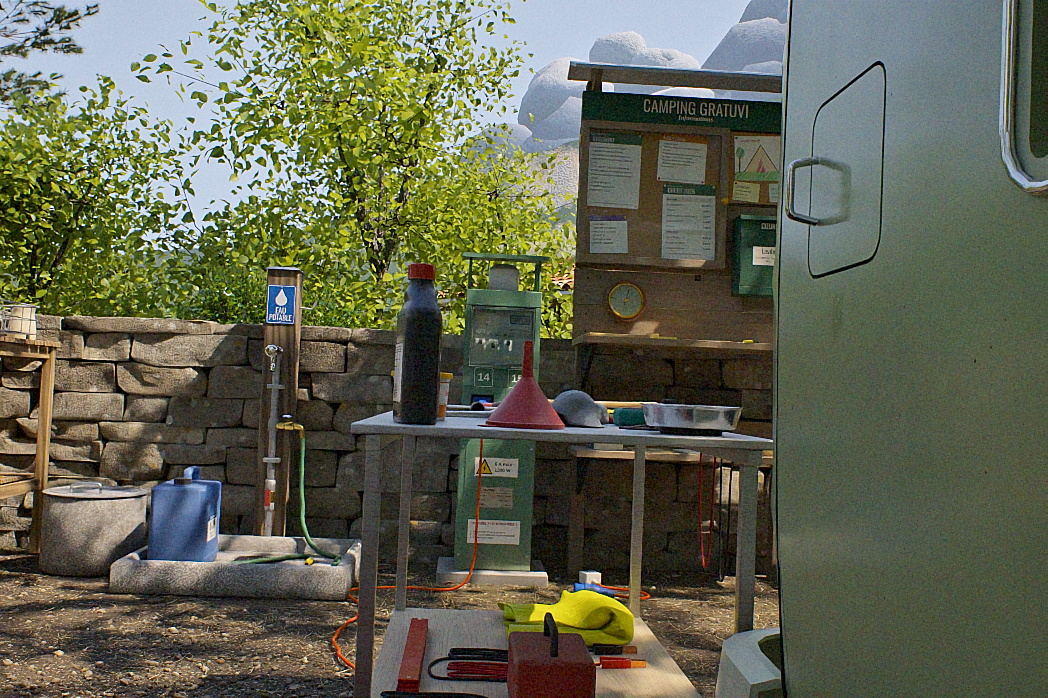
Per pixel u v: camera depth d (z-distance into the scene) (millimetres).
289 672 2357
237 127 6148
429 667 1702
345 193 9702
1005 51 498
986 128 523
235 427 3924
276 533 3735
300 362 3907
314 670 2382
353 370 3927
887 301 638
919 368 590
